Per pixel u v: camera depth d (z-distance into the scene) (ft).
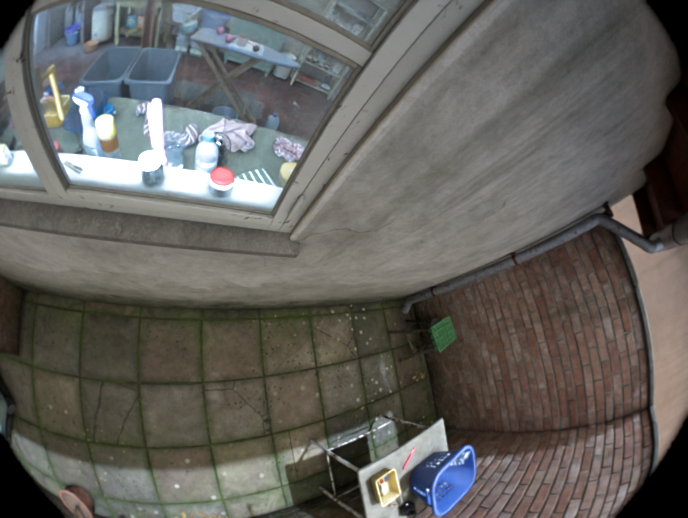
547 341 3.773
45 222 0.807
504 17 0.481
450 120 0.976
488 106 0.894
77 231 0.980
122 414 2.293
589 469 1.139
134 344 3.042
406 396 5.724
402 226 2.037
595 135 1.030
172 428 2.713
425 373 6.505
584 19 0.341
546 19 0.430
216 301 3.650
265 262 2.301
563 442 2.315
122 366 2.721
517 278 4.715
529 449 2.793
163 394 2.944
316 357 4.990
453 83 0.782
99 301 2.860
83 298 2.604
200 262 2.033
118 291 2.485
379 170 1.277
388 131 1.014
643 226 2.109
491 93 0.822
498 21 0.502
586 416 2.373
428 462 2.792
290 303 4.669
